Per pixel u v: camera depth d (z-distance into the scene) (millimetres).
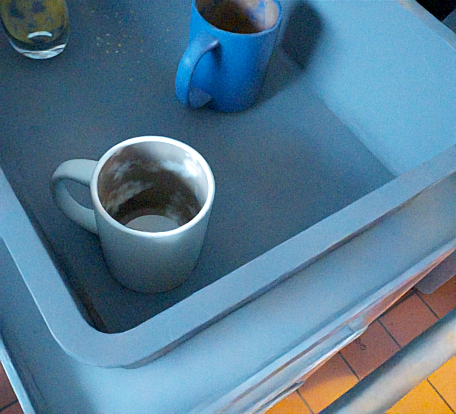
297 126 509
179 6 586
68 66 512
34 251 262
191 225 319
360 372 1253
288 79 544
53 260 287
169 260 345
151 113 493
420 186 320
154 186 400
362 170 489
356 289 425
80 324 245
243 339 390
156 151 363
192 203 394
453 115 423
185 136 483
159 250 328
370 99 488
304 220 449
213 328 391
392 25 439
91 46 532
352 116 515
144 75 519
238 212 444
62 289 253
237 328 394
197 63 426
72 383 357
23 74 498
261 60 458
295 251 282
